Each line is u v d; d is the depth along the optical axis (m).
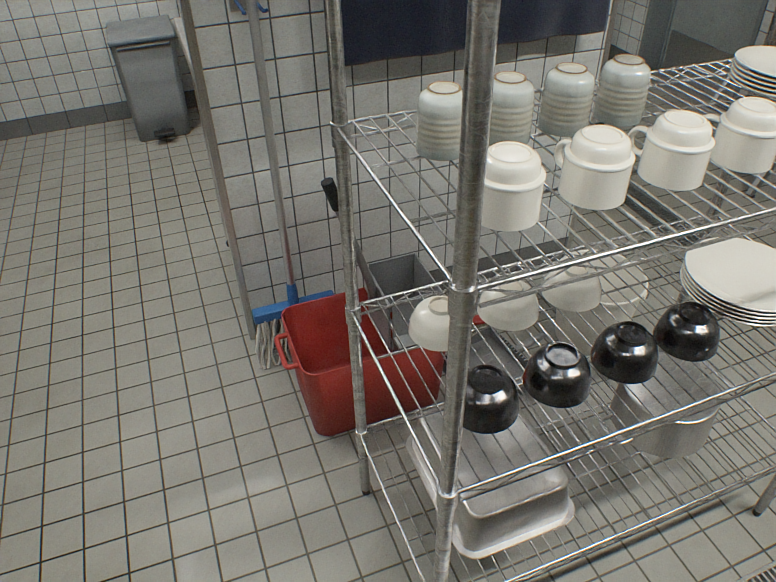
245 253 1.813
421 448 0.932
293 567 1.422
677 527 1.483
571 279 0.690
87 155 3.051
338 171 0.993
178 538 1.479
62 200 2.717
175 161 2.982
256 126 1.599
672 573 1.394
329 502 1.553
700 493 1.553
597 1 1.646
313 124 1.653
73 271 2.311
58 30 3.012
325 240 1.890
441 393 1.828
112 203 2.688
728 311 1.120
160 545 1.465
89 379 1.884
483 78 0.495
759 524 1.482
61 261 2.362
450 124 0.820
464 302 0.639
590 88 0.872
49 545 1.463
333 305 1.779
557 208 2.168
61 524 1.507
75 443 1.698
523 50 1.750
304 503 1.552
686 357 1.060
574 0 1.624
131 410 1.789
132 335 2.036
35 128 3.238
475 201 0.567
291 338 1.775
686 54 3.604
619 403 1.384
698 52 3.518
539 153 1.993
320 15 1.491
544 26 1.630
